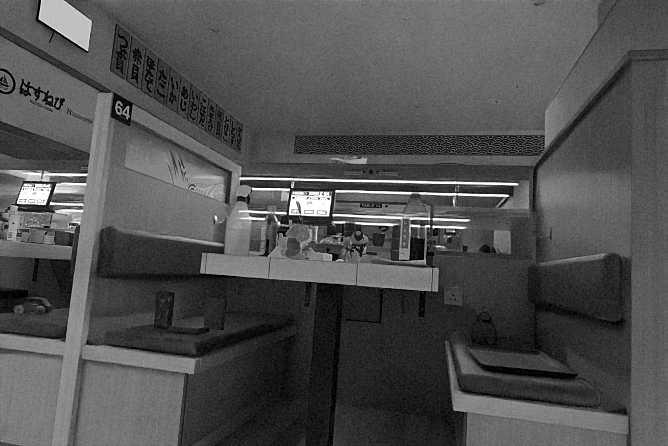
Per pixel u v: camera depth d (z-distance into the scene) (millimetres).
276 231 1752
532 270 1961
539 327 2020
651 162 1113
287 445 1661
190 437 1431
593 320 1342
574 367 1500
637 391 1061
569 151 1676
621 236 1166
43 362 1481
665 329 1063
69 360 1434
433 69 4492
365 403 2202
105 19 3858
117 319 1597
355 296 2199
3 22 2973
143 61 4368
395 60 4361
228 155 6202
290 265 1318
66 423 1409
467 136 6233
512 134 6103
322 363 1477
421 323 2186
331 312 1490
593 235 1376
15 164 3033
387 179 2750
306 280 1302
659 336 1064
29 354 1498
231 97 5638
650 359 1063
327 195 2295
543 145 5985
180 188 1947
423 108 5546
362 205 2386
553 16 3470
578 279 1328
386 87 5004
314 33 3970
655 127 1120
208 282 2225
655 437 1042
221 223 2330
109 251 1478
